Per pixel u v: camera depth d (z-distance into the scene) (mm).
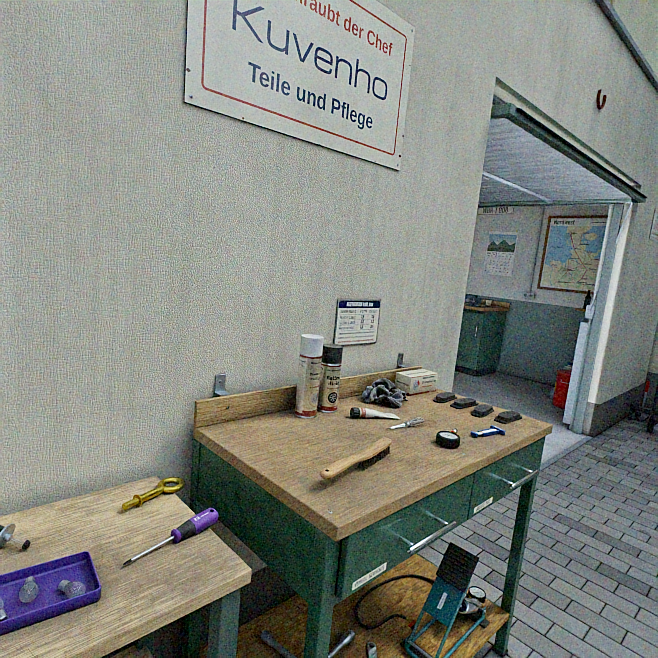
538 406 4732
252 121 1152
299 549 862
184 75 1020
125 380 1049
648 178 3705
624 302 3860
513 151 2582
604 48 2622
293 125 1239
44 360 928
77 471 1011
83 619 671
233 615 817
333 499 865
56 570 759
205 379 1194
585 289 5410
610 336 3804
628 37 2769
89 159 920
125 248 998
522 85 2055
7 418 901
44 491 971
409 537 957
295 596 1526
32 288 891
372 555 872
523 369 5993
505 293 6134
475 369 5785
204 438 1113
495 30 1832
